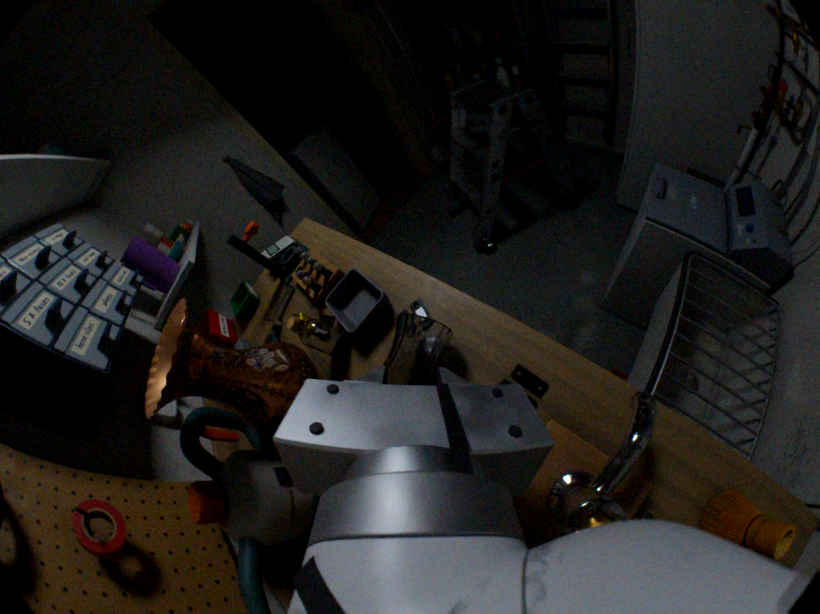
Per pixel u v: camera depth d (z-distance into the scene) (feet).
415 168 6.169
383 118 8.660
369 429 0.303
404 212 6.007
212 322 1.555
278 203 3.725
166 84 1.535
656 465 0.424
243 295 1.886
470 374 0.842
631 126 2.117
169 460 0.783
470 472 0.217
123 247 1.730
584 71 2.866
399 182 6.790
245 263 3.845
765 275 0.686
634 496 0.372
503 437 0.291
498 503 0.182
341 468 0.281
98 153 1.272
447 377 0.517
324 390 0.373
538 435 0.289
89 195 1.326
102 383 0.489
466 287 4.292
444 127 5.288
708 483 0.291
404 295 1.128
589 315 3.115
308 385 0.381
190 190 2.614
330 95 7.941
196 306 2.373
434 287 1.073
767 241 0.584
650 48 1.039
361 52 3.277
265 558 0.679
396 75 3.908
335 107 8.378
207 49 3.837
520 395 0.376
